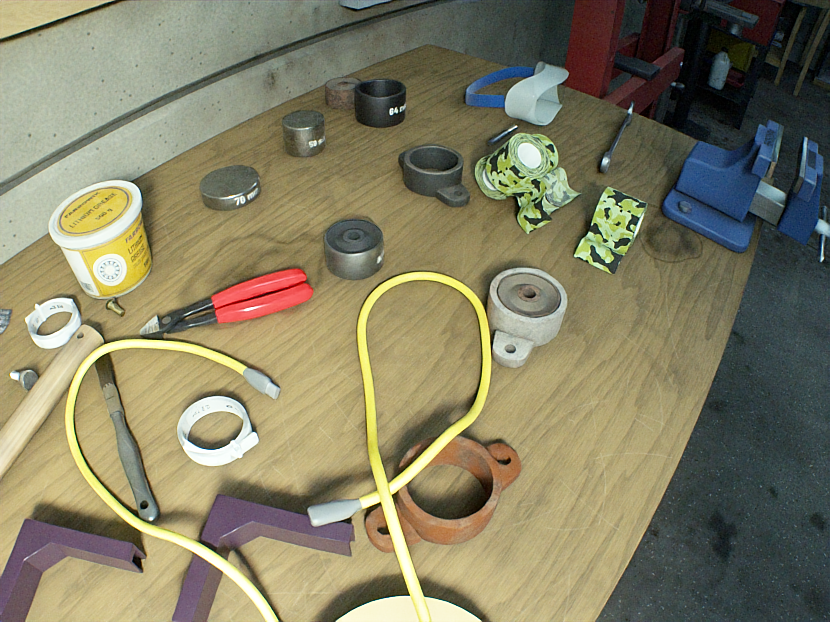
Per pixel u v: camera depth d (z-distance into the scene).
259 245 0.603
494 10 1.239
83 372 0.453
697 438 1.509
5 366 0.466
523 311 0.505
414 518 0.367
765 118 3.354
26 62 0.490
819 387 1.645
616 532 0.387
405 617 0.318
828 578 1.167
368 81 0.811
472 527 0.365
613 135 0.834
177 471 0.409
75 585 0.331
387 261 0.591
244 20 0.719
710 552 1.252
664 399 0.476
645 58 1.541
